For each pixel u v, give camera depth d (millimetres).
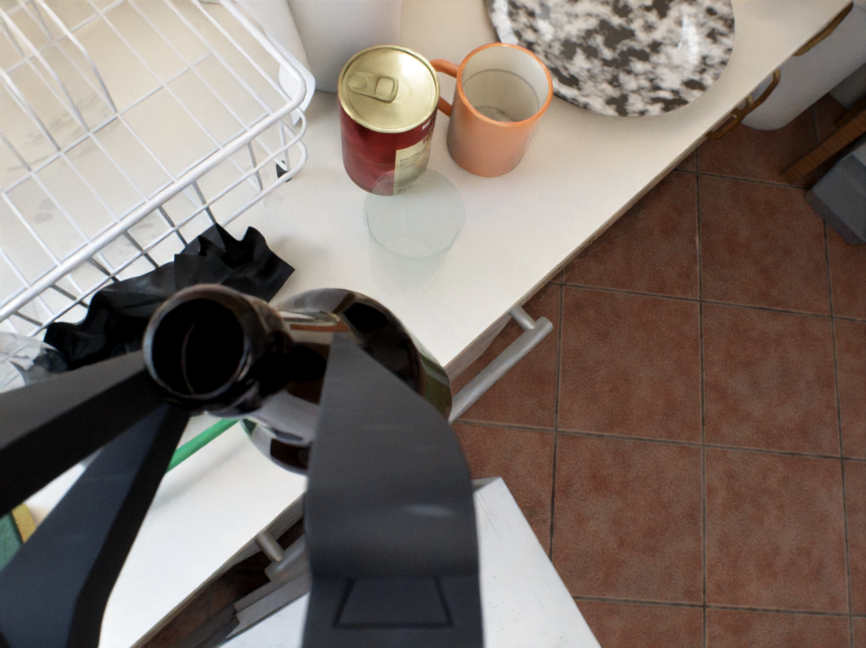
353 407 97
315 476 75
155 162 586
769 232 1668
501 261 594
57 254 556
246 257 546
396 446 82
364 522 70
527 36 645
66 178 574
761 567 1446
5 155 574
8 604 100
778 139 1745
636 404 1515
